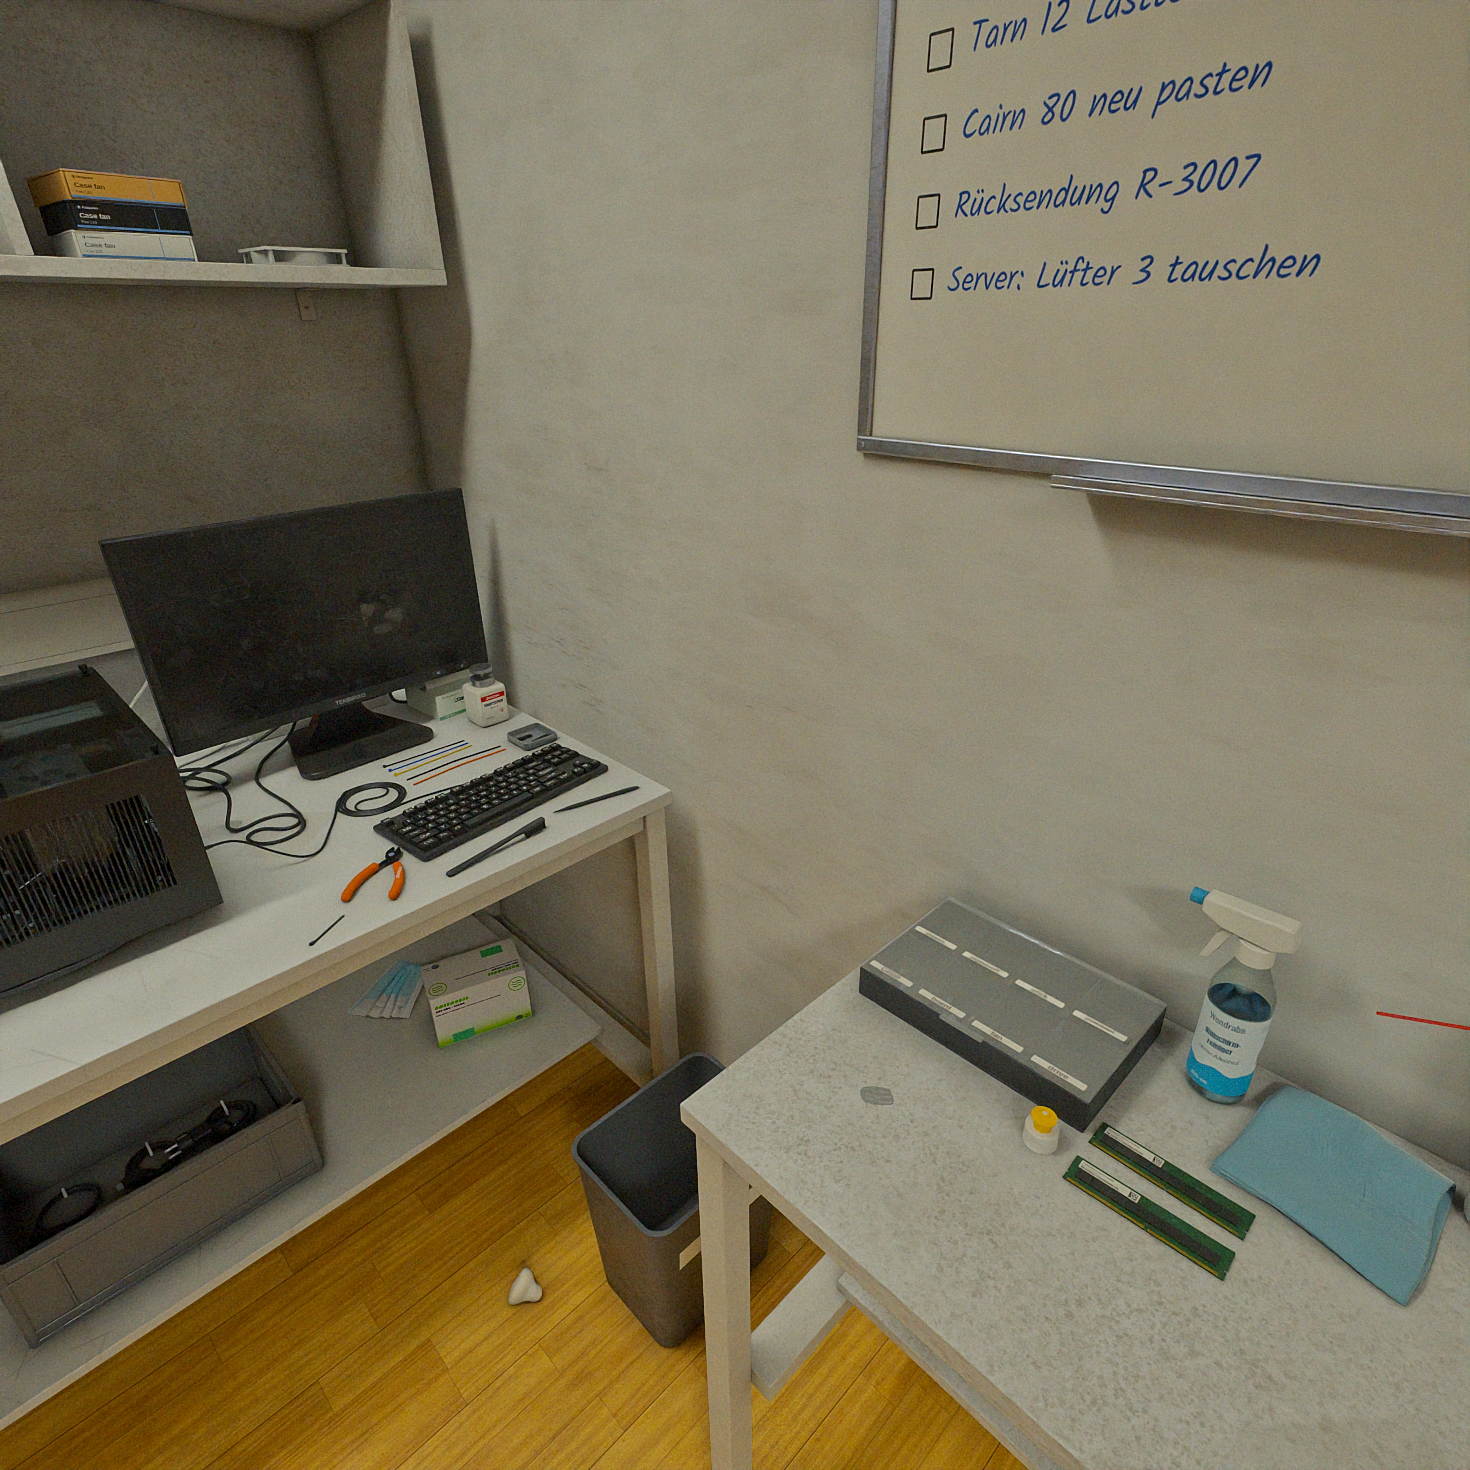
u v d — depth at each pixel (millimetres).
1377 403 664
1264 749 806
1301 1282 710
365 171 1467
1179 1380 647
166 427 1479
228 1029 1054
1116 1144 820
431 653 1633
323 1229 1595
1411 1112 820
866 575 1069
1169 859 907
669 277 1145
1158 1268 720
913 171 860
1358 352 663
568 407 1391
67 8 1254
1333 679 748
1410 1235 736
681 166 1072
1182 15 675
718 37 978
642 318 1205
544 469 1495
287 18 1375
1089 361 799
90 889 1086
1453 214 605
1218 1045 837
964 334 875
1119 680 882
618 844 1737
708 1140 851
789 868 1367
